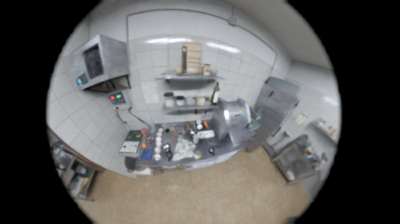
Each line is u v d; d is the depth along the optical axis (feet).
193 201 2.620
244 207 1.946
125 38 1.189
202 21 1.402
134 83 2.302
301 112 2.526
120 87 2.185
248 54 2.306
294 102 1.771
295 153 2.681
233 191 2.936
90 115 1.303
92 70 0.789
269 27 1.144
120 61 1.345
